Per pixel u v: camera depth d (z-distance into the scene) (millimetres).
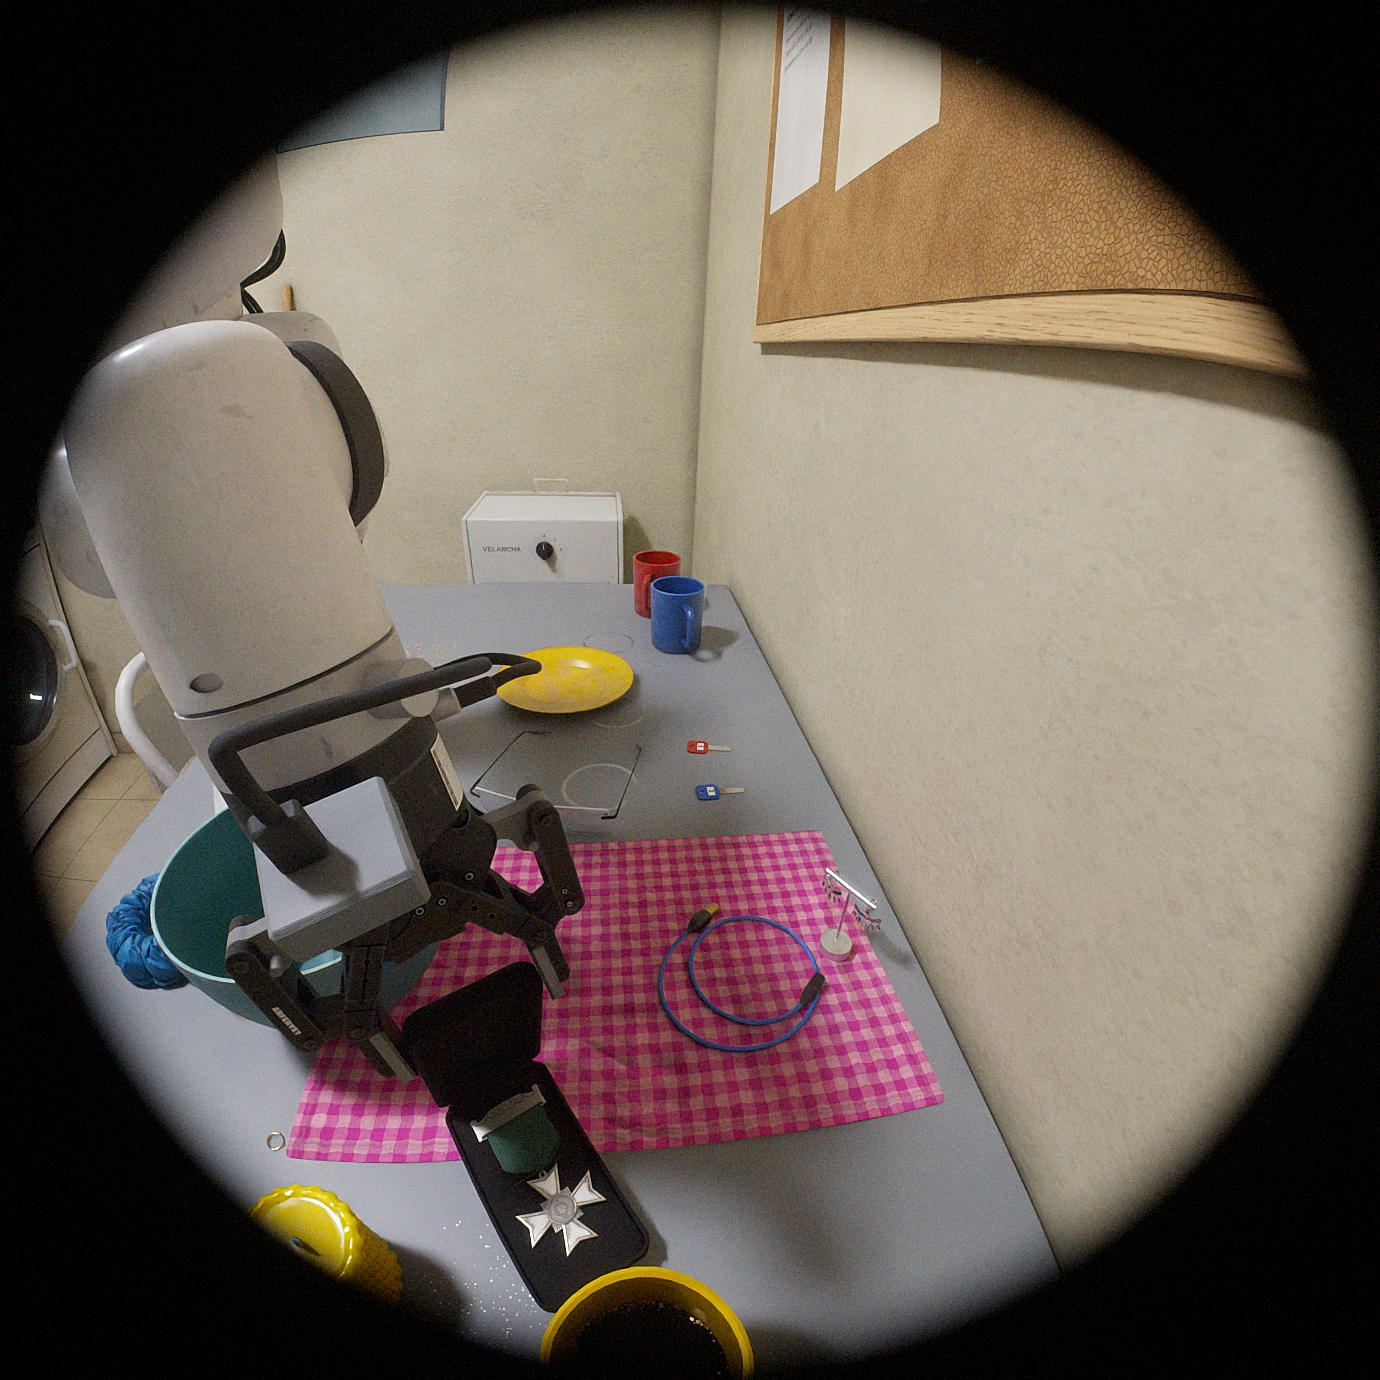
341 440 197
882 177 427
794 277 657
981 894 379
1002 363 338
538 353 1372
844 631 601
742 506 1039
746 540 1015
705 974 433
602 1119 340
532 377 1397
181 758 755
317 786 175
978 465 371
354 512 218
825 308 569
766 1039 391
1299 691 181
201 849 361
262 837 125
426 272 1248
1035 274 277
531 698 743
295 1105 325
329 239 1176
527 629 937
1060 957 304
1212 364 204
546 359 1381
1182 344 202
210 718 160
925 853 451
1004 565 351
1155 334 214
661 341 1396
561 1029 390
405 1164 306
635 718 730
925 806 451
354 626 178
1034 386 313
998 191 295
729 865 529
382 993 327
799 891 507
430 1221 281
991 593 365
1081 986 287
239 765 113
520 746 668
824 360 628
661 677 824
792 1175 318
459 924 243
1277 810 189
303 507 162
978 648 380
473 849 237
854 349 550
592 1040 384
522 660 244
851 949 458
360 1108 330
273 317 414
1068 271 254
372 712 182
